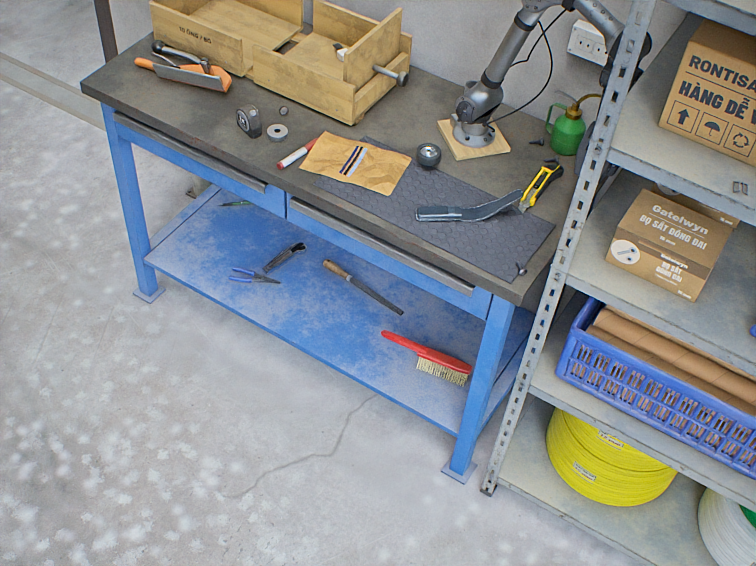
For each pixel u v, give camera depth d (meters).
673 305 1.778
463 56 2.334
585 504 2.433
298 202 2.140
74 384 2.772
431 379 2.590
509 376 2.605
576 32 2.061
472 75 2.359
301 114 2.268
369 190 2.095
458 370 2.545
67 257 3.098
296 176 2.124
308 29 2.504
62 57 3.816
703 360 2.028
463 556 2.460
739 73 1.444
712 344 1.724
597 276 1.820
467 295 2.005
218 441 2.663
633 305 1.778
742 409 1.948
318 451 2.652
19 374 2.788
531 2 1.817
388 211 2.054
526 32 1.906
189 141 2.228
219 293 2.766
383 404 2.762
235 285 2.788
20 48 3.851
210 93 2.311
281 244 2.901
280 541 2.472
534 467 2.501
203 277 2.804
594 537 2.504
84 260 3.091
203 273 2.814
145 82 2.333
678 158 1.548
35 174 3.354
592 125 1.916
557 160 2.169
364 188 2.099
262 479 2.589
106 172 3.370
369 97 2.238
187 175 3.371
